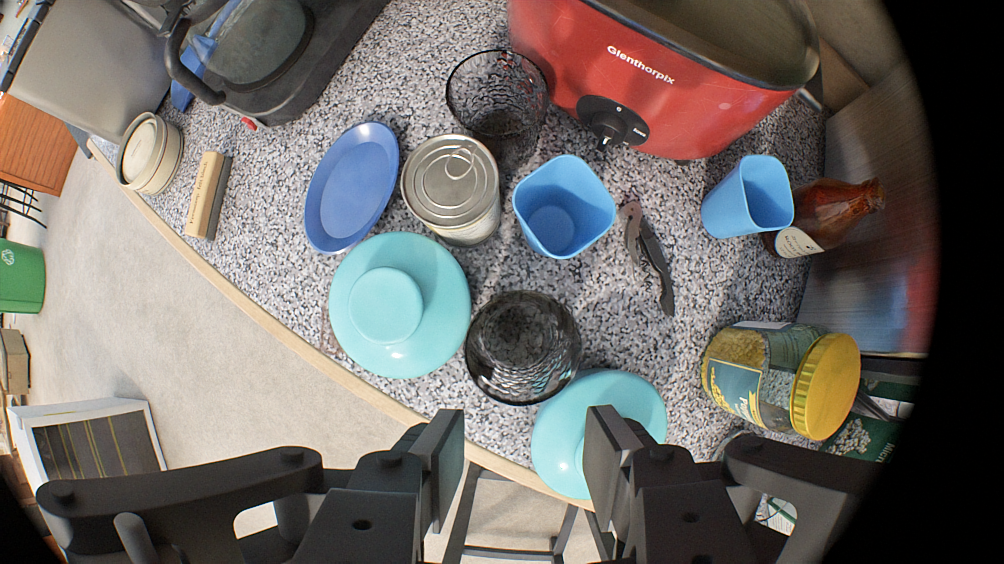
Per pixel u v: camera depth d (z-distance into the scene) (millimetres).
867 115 191
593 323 332
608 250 340
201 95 311
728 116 217
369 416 1243
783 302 293
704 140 265
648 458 54
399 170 386
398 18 420
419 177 277
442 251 297
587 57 246
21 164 1384
